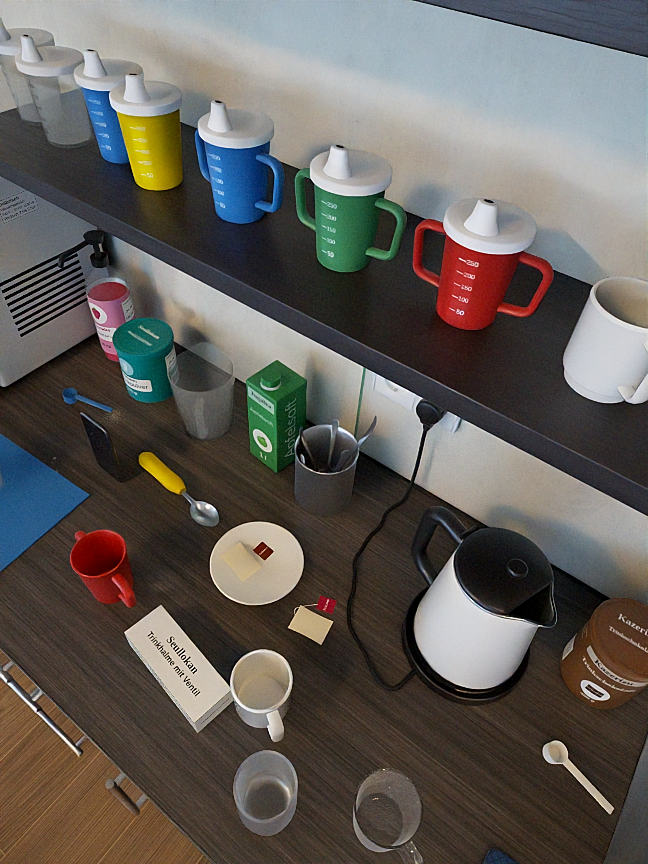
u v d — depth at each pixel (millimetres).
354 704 809
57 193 741
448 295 572
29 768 1525
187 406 1161
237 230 692
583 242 636
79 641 846
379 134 706
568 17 321
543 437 502
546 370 556
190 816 714
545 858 704
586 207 613
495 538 735
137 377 1111
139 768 745
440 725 797
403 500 1028
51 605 880
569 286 651
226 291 649
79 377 1199
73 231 1102
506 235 513
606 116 555
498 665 754
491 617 686
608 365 495
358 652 856
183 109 872
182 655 796
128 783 1514
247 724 785
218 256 654
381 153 719
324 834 709
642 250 605
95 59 698
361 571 943
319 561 951
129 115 674
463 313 575
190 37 789
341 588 922
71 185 743
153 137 692
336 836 708
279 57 726
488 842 712
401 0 604
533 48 558
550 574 709
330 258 636
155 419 1134
